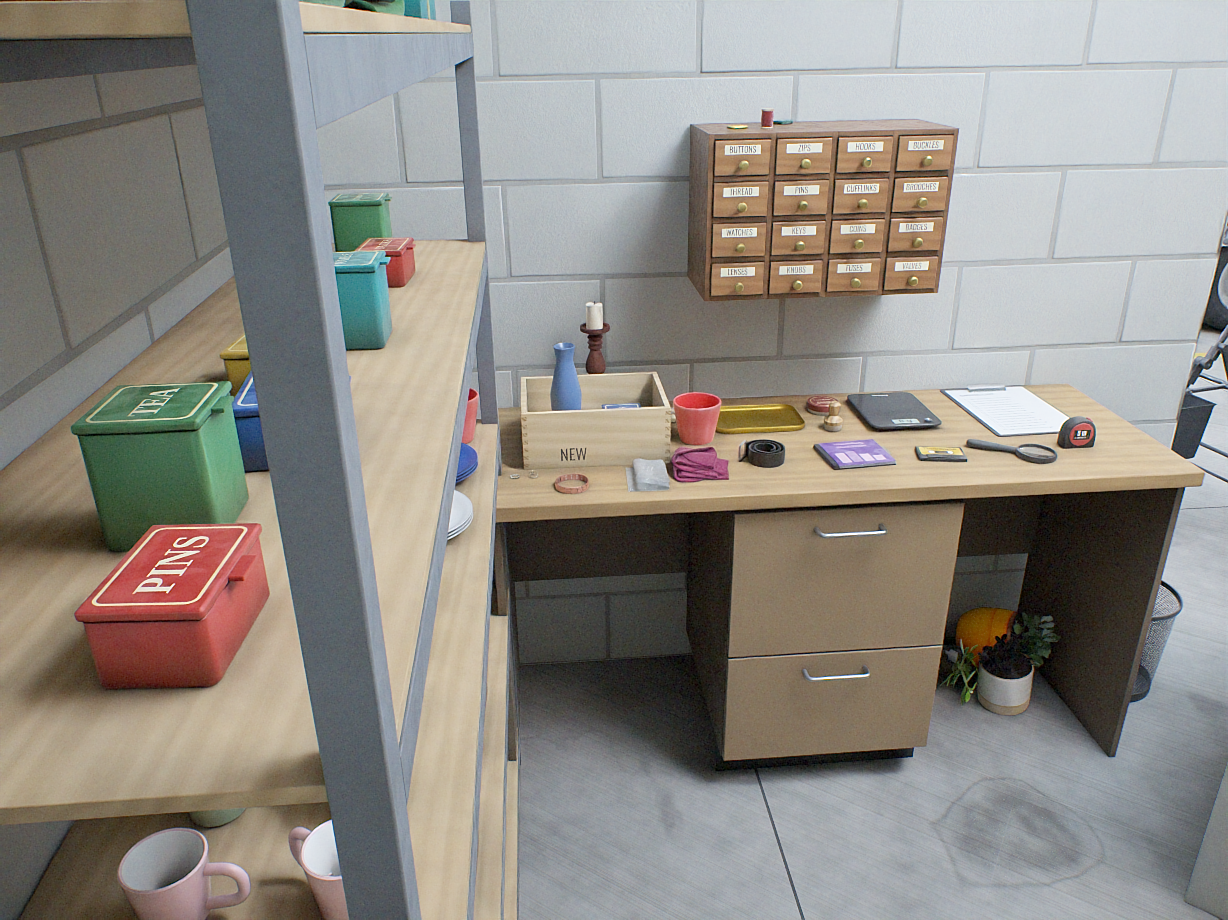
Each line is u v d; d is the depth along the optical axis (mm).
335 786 510
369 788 513
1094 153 2287
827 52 2143
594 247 2281
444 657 1253
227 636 603
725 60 2132
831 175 2017
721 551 2130
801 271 2090
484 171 2188
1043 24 2158
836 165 2006
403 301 1438
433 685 1199
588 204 2238
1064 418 2289
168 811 510
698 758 2393
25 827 917
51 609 674
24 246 966
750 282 2092
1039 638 2594
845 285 2112
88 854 958
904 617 2123
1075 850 2110
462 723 1132
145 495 727
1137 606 2229
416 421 991
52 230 1020
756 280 2091
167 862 900
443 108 2125
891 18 2125
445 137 2150
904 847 2124
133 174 1236
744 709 2192
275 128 374
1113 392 2554
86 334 1086
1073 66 2202
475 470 1788
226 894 911
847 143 1987
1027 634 2578
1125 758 2372
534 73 2111
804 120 2200
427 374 1128
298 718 562
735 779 2324
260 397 418
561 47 2094
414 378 1115
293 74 371
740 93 2165
